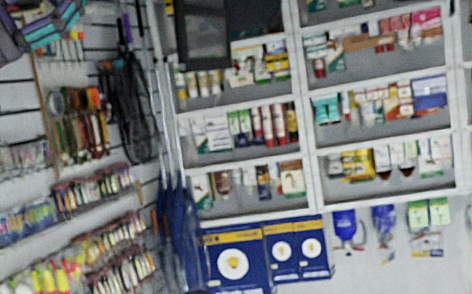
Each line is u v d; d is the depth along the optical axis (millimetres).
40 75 3438
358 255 6246
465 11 5663
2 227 3010
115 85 3929
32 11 3114
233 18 4066
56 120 3531
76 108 3584
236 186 6349
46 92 3471
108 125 4089
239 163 4799
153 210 4291
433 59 5782
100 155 3791
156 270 4516
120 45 4185
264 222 4883
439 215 4626
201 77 4753
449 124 4741
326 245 4825
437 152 4539
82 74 3822
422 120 5896
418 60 5807
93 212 3823
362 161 4713
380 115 4711
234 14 4062
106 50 4198
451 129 4465
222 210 5922
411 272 6180
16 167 3166
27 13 3127
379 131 5986
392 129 5960
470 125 4440
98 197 3798
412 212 4660
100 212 3896
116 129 4179
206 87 4768
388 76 4479
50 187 3435
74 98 3615
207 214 5231
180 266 4451
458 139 4468
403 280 6209
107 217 3965
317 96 4602
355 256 6254
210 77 4742
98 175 3888
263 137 4819
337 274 6323
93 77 3980
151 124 4392
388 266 6211
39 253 3310
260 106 4723
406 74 4455
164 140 4839
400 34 4474
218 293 5061
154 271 4517
